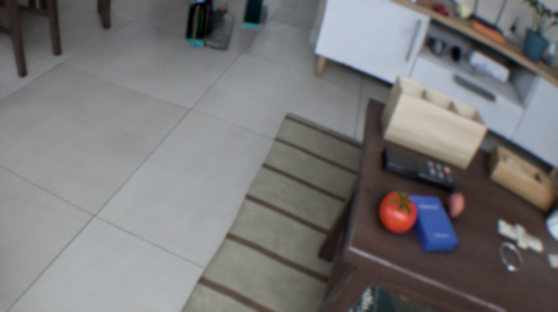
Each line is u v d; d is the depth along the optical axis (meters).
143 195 1.137
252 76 1.706
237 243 1.006
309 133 1.393
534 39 1.031
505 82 1.318
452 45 1.552
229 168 1.239
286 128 1.407
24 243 0.986
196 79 1.653
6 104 1.454
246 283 0.913
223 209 1.107
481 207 0.519
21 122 1.373
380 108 0.739
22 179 1.161
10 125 1.357
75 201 1.107
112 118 1.412
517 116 1.204
